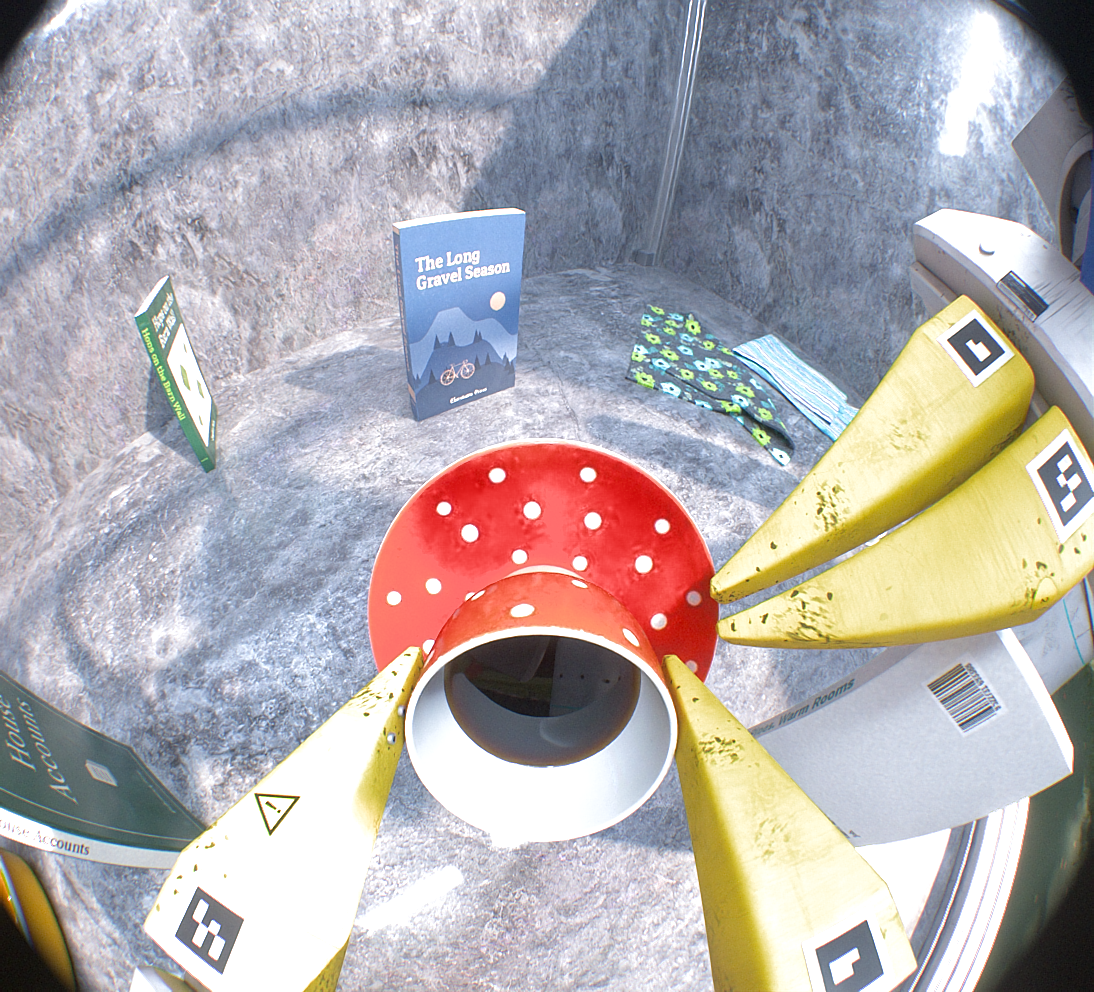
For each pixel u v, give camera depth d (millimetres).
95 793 62
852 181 458
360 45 289
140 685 189
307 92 295
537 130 552
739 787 62
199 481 346
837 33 267
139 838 68
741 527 377
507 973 125
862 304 570
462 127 474
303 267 462
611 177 725
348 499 356
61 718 80
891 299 505
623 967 127
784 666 276
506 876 173
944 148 236
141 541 279
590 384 518
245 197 335
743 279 797
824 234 574
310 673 245
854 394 655
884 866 130
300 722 219
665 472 420
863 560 63
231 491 344
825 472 79
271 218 381
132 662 198
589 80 523
